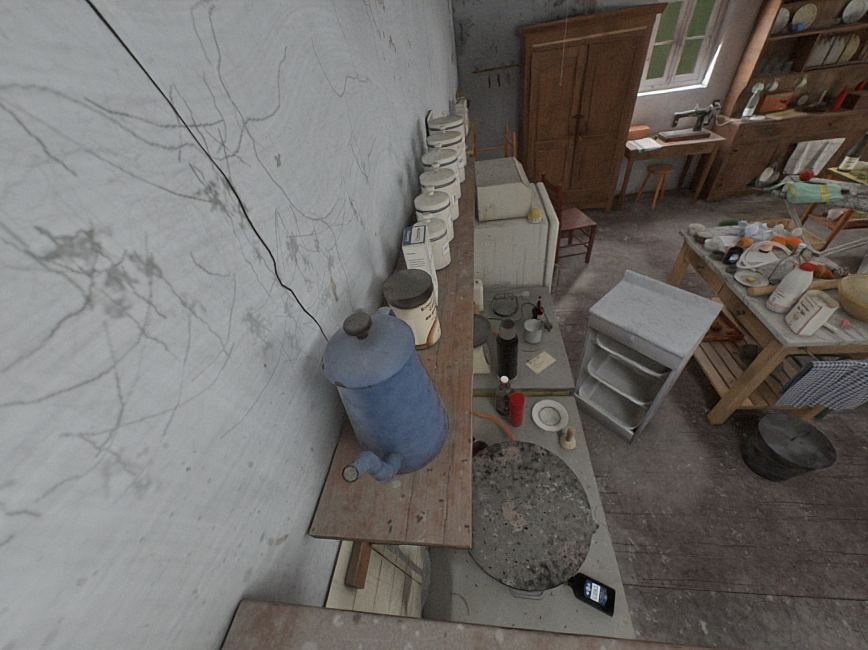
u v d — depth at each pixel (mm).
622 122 3324
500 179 1593
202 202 263
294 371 378
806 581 1389
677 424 1978
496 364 1474
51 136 171
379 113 746
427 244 584
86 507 178
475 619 887
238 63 308
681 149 3499
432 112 1482
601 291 2977
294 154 398
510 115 3817
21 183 159
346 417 505
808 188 2198
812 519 1544
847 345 1431
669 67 3471
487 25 3277
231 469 279
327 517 391
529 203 1603
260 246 330
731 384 1892
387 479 338
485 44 3383
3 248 152
